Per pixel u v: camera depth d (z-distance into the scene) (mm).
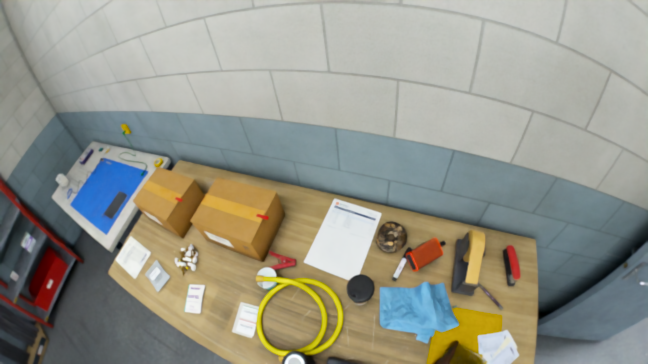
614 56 290
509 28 428
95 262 2135
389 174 954
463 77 577
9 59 1097
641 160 379
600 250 717
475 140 698
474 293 805
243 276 982
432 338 747
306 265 978
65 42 969
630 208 501
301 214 1115
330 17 595
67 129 2038
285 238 1058
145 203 1082
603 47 300
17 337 1295
